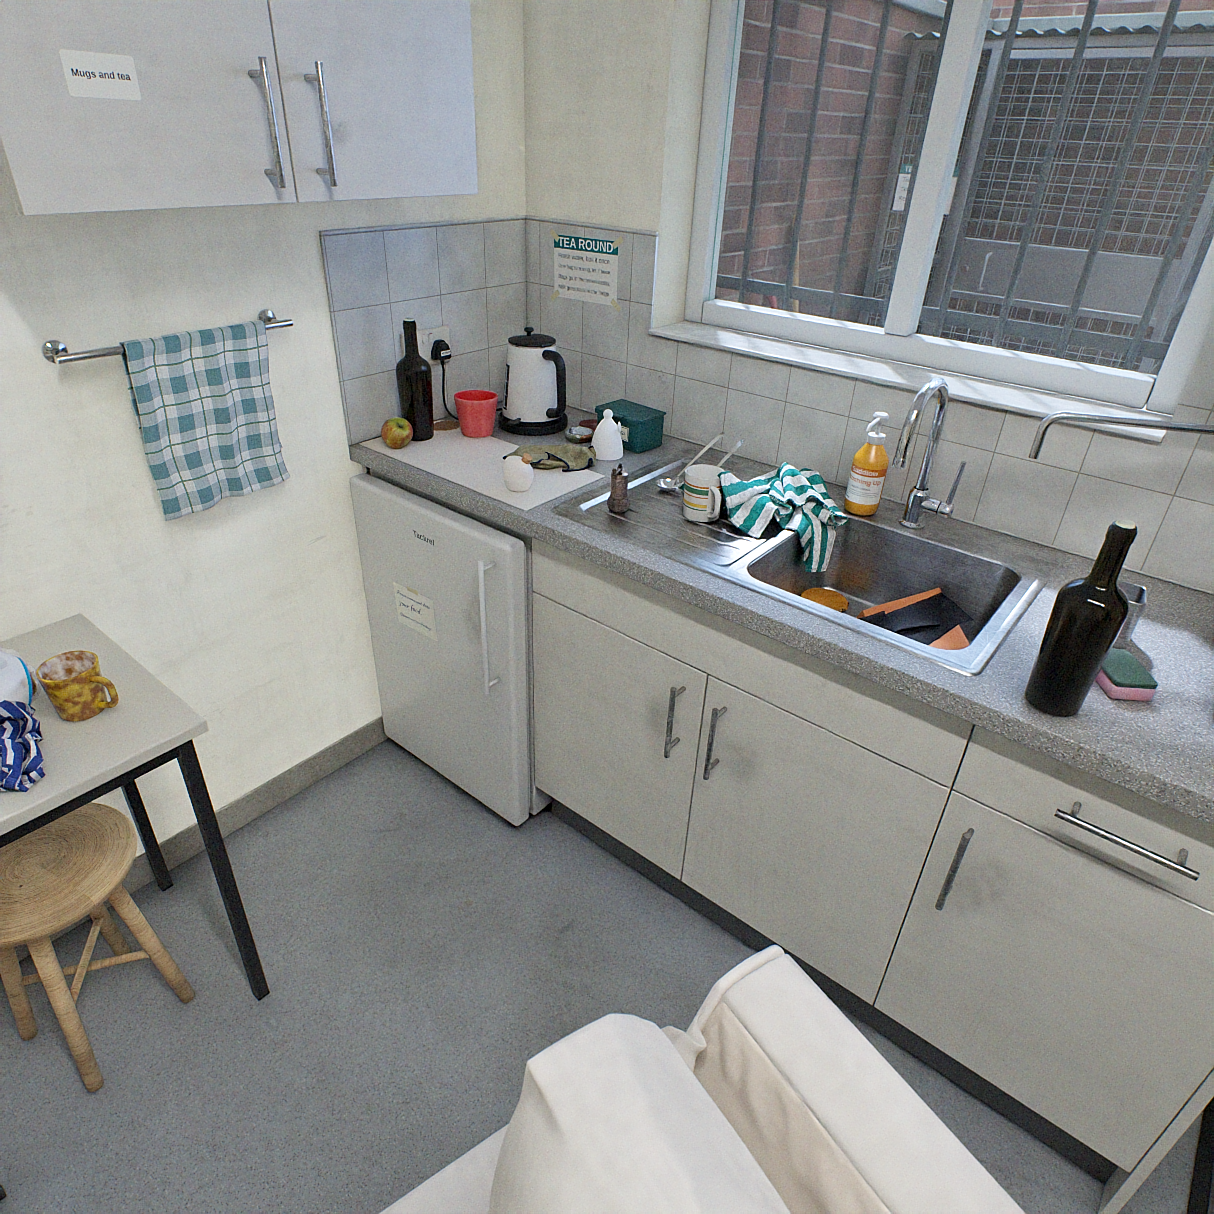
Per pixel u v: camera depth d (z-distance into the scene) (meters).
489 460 1.840
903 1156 0.543
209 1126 1.452
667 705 1.577
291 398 1.748
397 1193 1.372
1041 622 1.308
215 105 1.155
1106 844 1.108
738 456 1.924
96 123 1.055
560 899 1.901
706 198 1.875
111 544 1.563
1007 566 1.475
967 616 1.474
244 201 1.233
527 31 1.862
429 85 1.402
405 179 1.431
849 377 1.680
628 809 1.794
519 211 2.053
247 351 1.563
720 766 1.547
